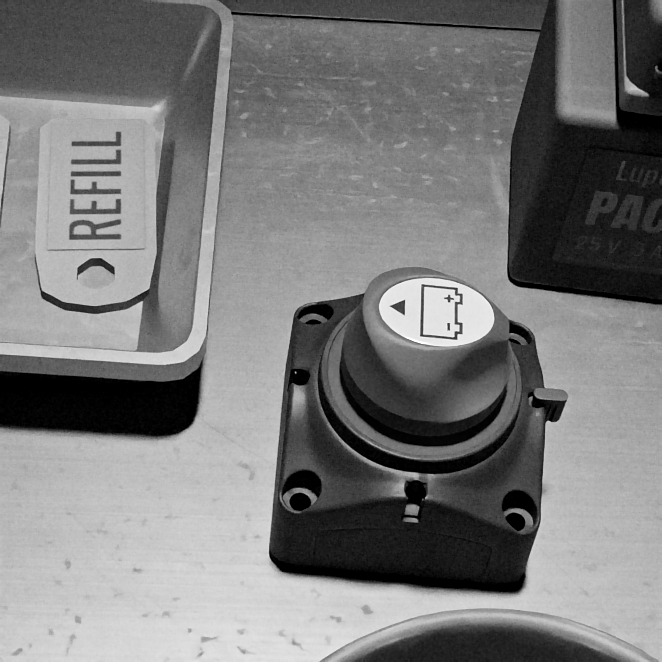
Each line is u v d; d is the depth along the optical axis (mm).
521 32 527
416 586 396
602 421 432
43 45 477
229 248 459
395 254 463
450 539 378
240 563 396
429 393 353
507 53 520
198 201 427
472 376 359
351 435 367
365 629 388
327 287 453
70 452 412
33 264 444
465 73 513
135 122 475
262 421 423
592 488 419
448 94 506
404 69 511
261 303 447
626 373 443
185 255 422
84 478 407
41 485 405
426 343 351
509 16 522
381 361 352
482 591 397
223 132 439
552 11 432
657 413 436
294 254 459
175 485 408
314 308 413
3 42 476
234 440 418
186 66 479
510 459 377
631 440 429
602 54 413
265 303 447
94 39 476
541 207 429
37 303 435
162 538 398
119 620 384
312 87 502
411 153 488
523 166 453
